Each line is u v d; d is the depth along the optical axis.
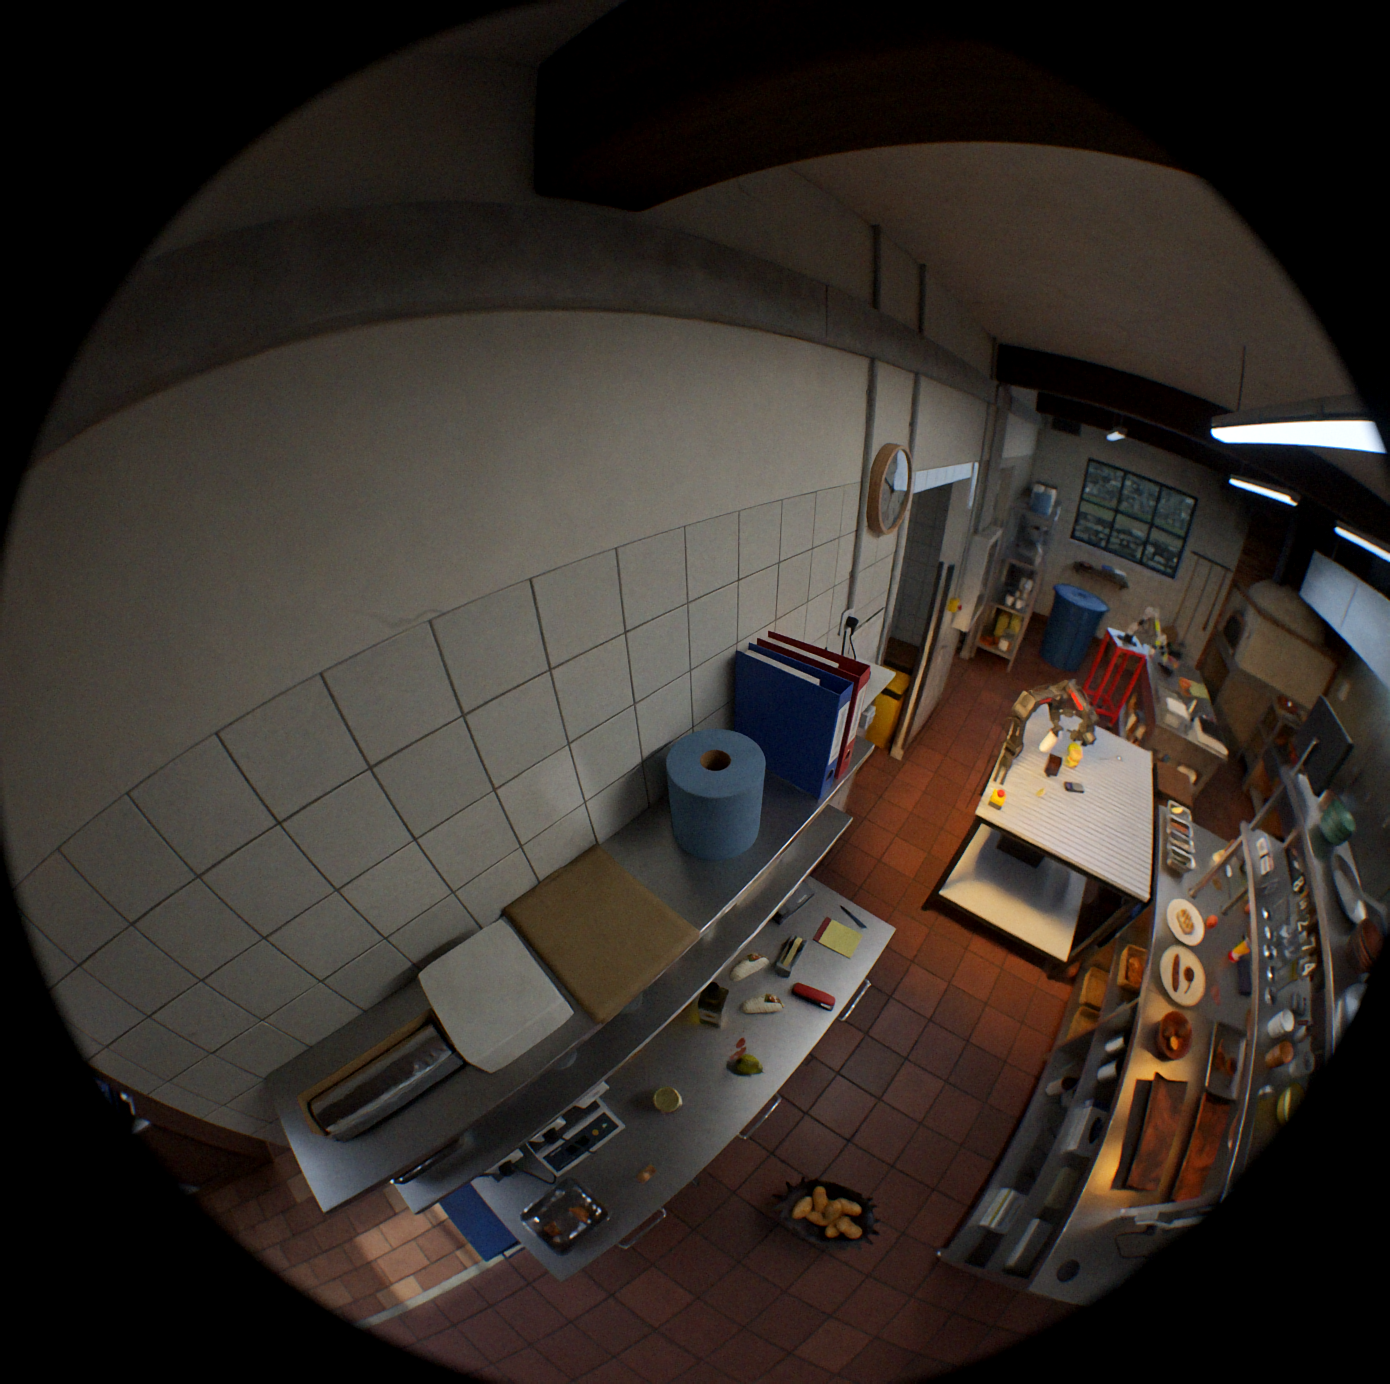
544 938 0.757
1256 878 0.848
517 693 0.665
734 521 0.880
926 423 1.439
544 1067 0.575
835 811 1.409
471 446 0.462
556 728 0.750
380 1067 0.477
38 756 0.135
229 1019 0.372
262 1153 0.860
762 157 0.273
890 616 1.857
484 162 0.261
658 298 0.477
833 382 0.930
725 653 1.038
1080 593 4.229
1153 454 3.432
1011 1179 0.998
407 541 0.454
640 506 0.697
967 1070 1.601
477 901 0.746
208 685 0.317
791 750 1.040
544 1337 0.570
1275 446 0.971
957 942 2.202
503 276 0.334
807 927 1.511
